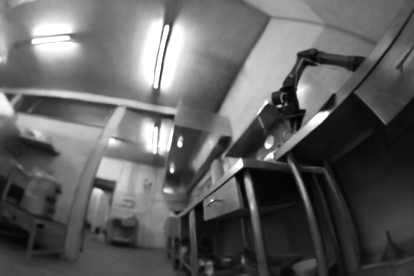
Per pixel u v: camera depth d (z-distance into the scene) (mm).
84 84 1913
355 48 443
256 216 400
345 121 390
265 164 523
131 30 1397
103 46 1466
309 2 466
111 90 2197
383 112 157
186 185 4111
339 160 612
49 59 1179
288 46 1096
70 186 1165
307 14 663
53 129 1403
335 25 507
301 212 795
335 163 636
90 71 1745
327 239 536
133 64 1879
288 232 842
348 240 409
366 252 279
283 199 551
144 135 3419
